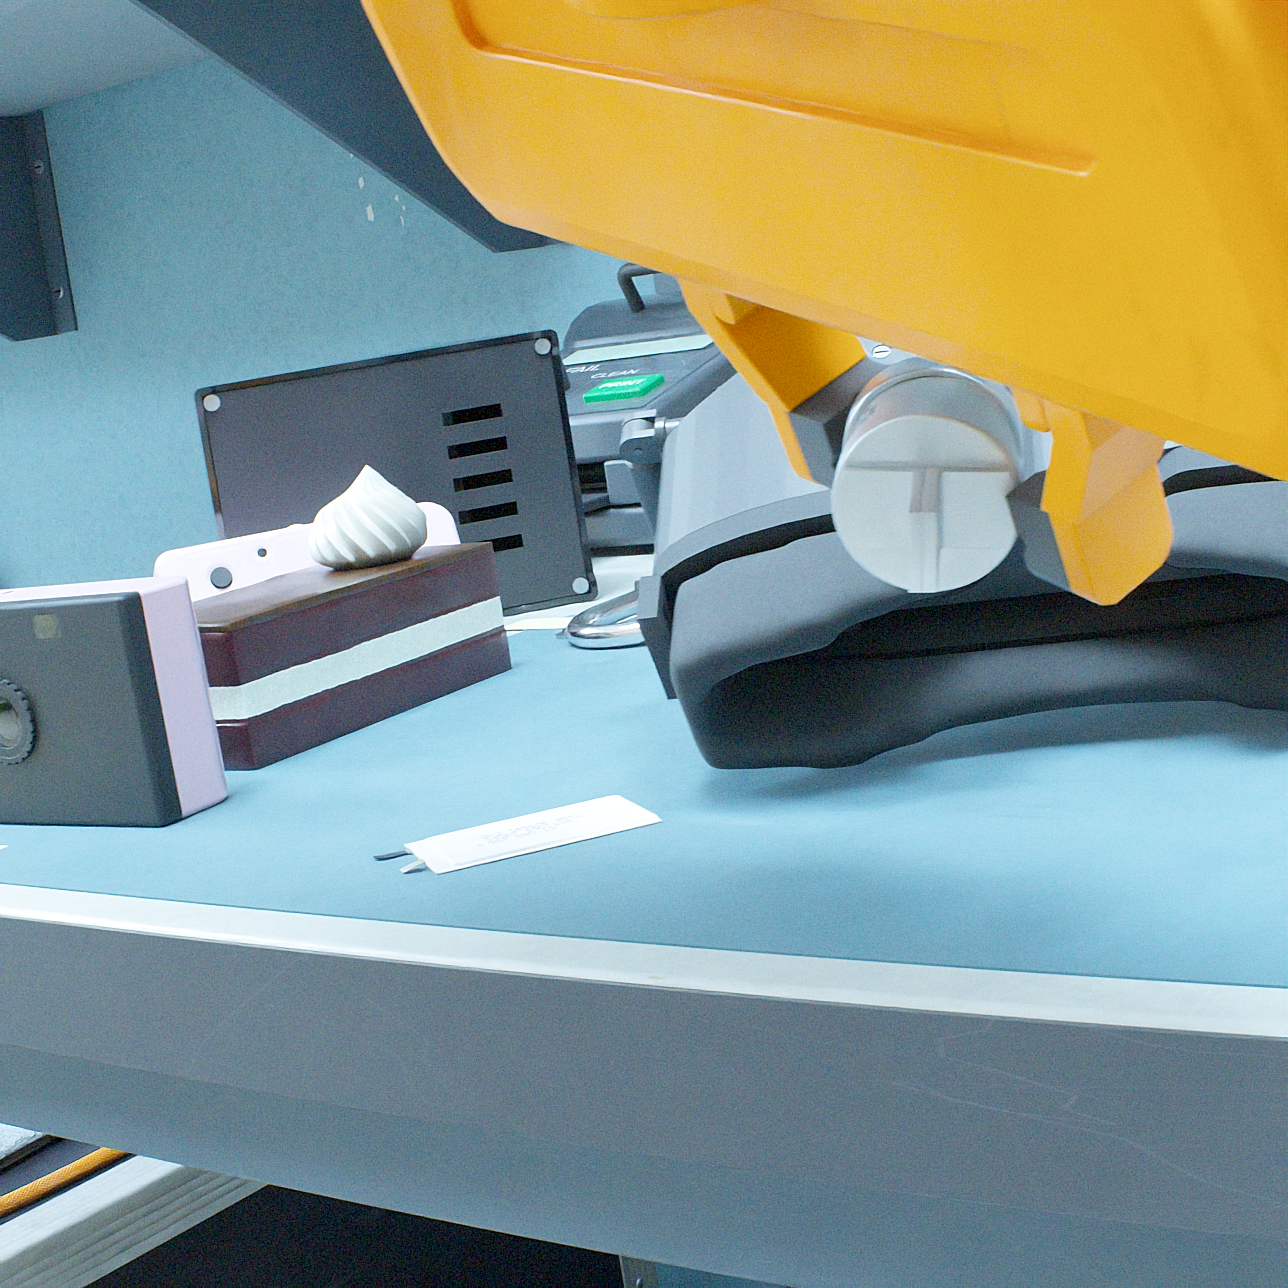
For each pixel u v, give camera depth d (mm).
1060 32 226
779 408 357
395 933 406
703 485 471
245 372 1402
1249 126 214
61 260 1483
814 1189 406
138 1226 917
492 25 340
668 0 266
